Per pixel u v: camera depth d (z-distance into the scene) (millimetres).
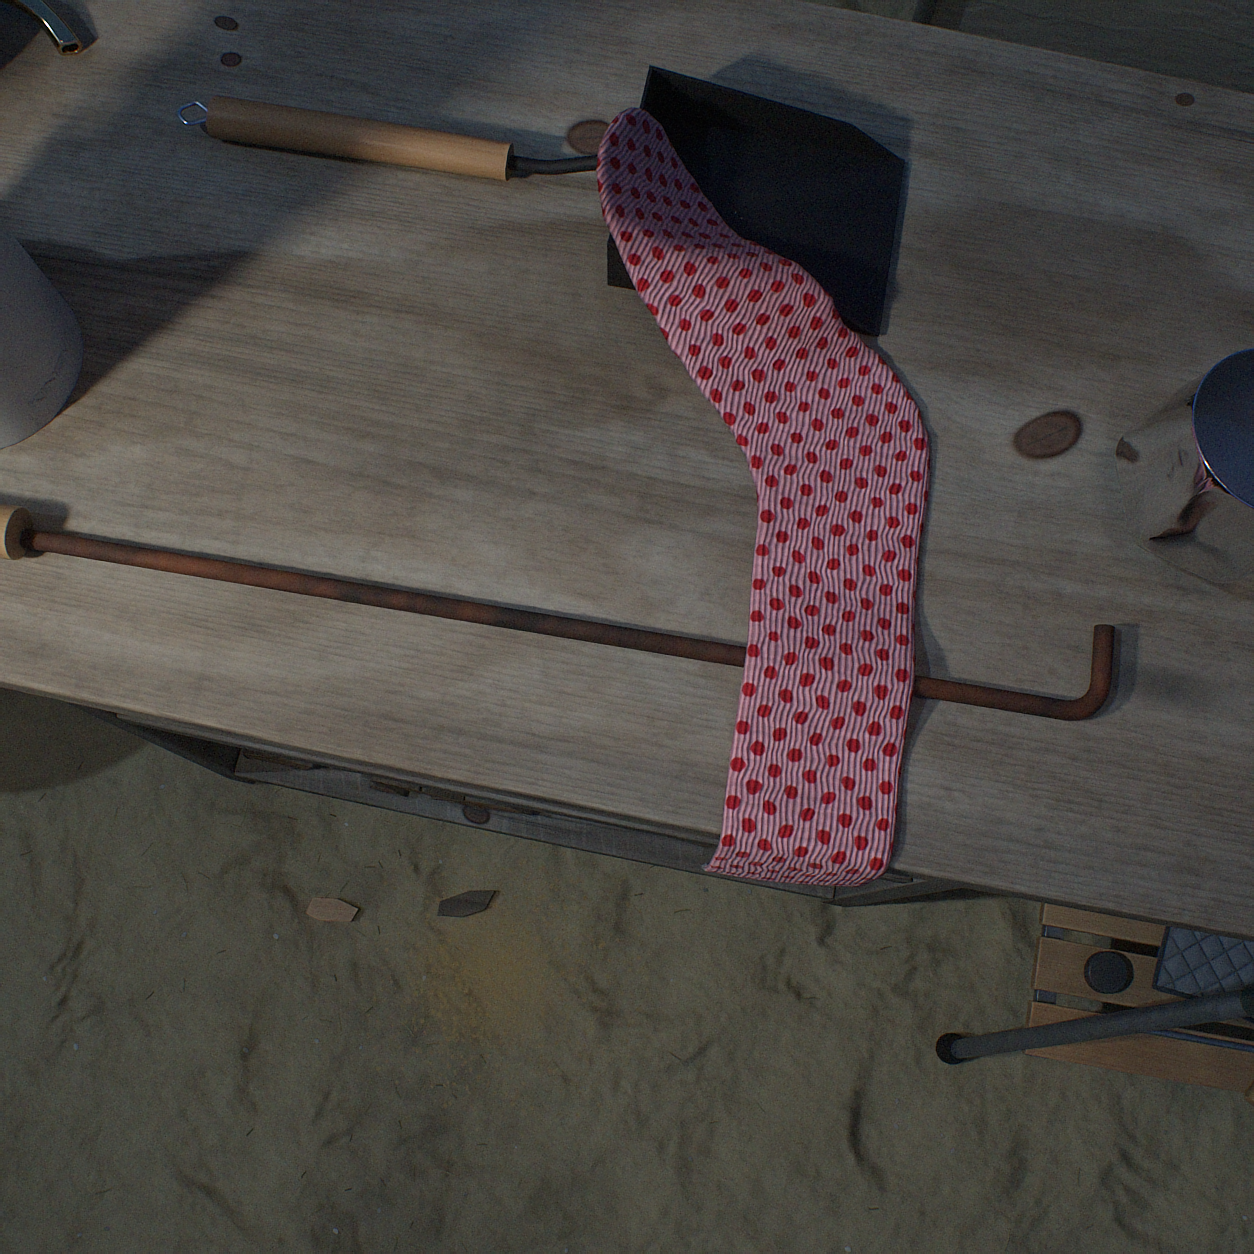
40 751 1537
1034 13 1350
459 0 609
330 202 578
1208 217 586
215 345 558
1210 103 603
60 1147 1418
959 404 557
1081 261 578
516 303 566
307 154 585
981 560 538
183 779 1532
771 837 502
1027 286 573
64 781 1528
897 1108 1449
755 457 544
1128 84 605
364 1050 1456
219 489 540
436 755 512
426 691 519
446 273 569
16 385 512
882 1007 1480
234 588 529
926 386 559
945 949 1498
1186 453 465
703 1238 1408
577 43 604
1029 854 506
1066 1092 1457
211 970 1477
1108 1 1308
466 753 513
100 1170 1412
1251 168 594
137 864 1505
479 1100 1443
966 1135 1442
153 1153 1419
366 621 526
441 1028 1464
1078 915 1325
